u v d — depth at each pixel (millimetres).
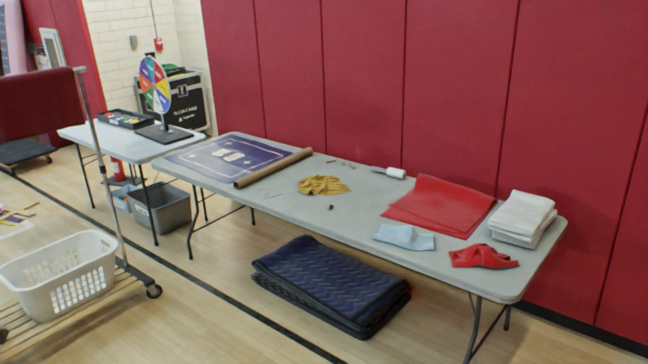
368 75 2857
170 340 2684
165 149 3384
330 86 3071
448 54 2497
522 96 2333
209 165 3078
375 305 2715
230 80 3673
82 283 2701
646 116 2043
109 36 5065
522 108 2353
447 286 3038
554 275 2551
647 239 2202
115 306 2975
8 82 2297
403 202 2494
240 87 3627
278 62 3287
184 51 5706
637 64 1993
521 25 2224
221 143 3453
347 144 3150
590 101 2152
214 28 3581
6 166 4919
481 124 2516
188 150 3341
